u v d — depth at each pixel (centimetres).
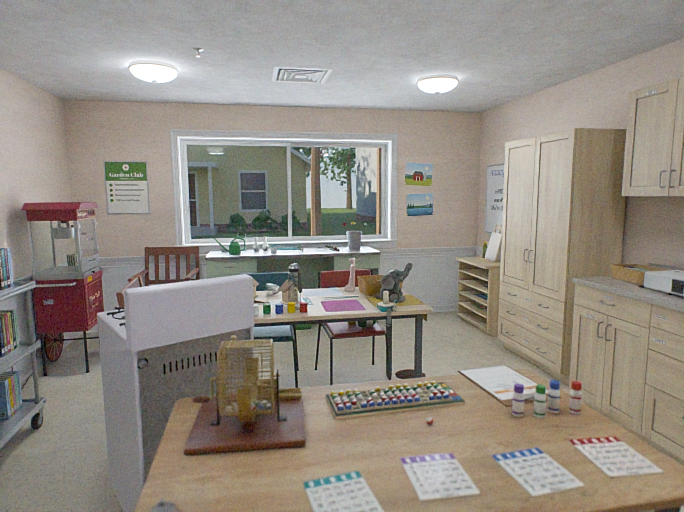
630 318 262.3
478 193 558.3
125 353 177.4
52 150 432.2
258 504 106.4
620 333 270.8
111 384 202.5
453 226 557.8
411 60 332.9
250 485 113.4
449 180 549.3
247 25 262.7
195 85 404.3
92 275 385.6
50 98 431.7
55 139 439.6
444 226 555.5
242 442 128.7
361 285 331.9
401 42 293.5
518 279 393.9
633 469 118.9
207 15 248.0
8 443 271.3
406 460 123.2
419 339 292.9
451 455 125.5
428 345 440.8
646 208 321.1
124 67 347.1
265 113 499.2
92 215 395.8
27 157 383.9
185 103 482.5
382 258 544.4
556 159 340.7
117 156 476.4
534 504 105.9
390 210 540.0
